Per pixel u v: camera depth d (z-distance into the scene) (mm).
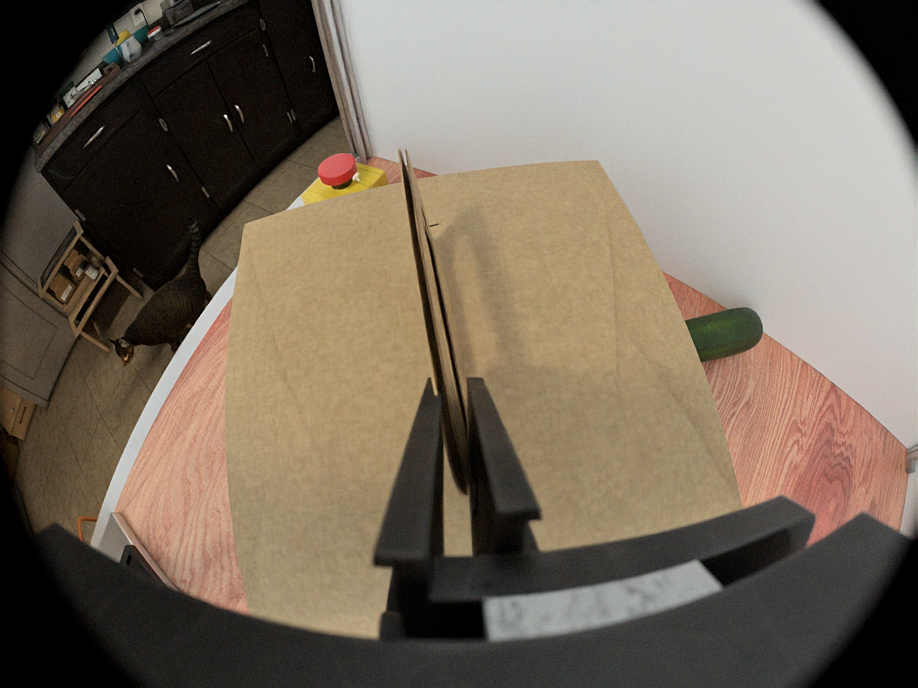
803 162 172
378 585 124
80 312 944
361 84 334
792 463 276
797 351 320
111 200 763
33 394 875
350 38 278
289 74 1183
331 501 136
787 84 135
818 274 234
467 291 176
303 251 192
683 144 234
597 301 173
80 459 907
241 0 715
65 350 1074
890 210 133
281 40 1021
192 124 926
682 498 135
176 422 297
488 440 55
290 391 156
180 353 332
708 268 323
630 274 189
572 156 308
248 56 947
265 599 119
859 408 293
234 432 155
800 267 244
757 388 312
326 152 1544
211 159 1102
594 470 139
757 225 247
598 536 129
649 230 332
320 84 1372
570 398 153
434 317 93
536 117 289
